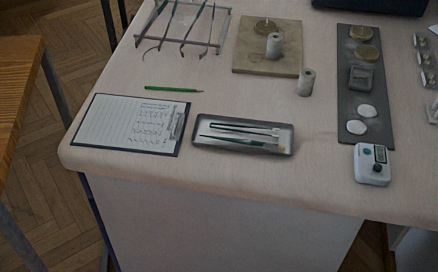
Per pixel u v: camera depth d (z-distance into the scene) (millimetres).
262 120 886
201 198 892
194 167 819
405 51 1085
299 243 954
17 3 2987
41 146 2088
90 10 2937
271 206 864
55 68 2501
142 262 1199
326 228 886
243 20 1147
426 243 1368
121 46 1082
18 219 1808
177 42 1058
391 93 974
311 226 891
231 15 1188
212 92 967
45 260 1684
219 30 1137
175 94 961
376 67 1029
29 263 906
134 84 982
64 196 1891
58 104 1204
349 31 1132
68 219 1811
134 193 928
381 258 1711
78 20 2851
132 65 1030
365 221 1826
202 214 940
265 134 868
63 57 2574
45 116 2229
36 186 1925
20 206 1852
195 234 1015
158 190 900
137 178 844
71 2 3006
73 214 1829
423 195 783
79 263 1677
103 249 1691
